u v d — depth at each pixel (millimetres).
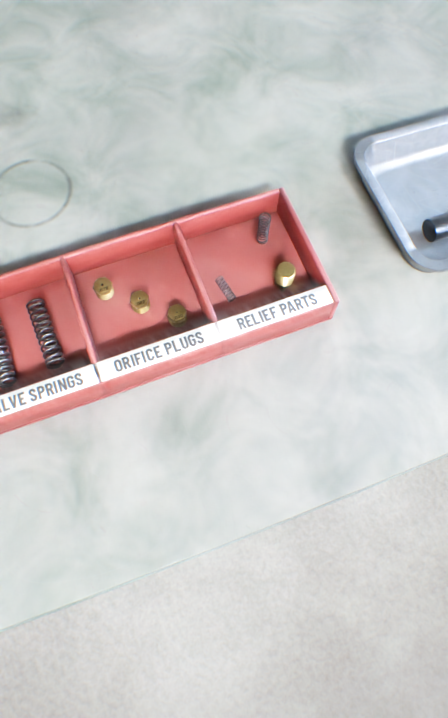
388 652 501
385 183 458
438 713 484
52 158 462
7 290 404
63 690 483
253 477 375
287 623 507
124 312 410
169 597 513
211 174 460
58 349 394
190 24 522
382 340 412
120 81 494
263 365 403
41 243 433
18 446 378
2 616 340
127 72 498
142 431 384
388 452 383
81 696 482
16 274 391
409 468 379
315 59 510
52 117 478
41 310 397
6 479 370
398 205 451
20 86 490
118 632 501
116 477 372
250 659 496
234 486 372
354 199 455
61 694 482
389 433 388
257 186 457
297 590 518
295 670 494
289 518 367
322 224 446
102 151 466
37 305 410
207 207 448
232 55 509
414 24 531
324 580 521
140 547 357
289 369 402
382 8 537
